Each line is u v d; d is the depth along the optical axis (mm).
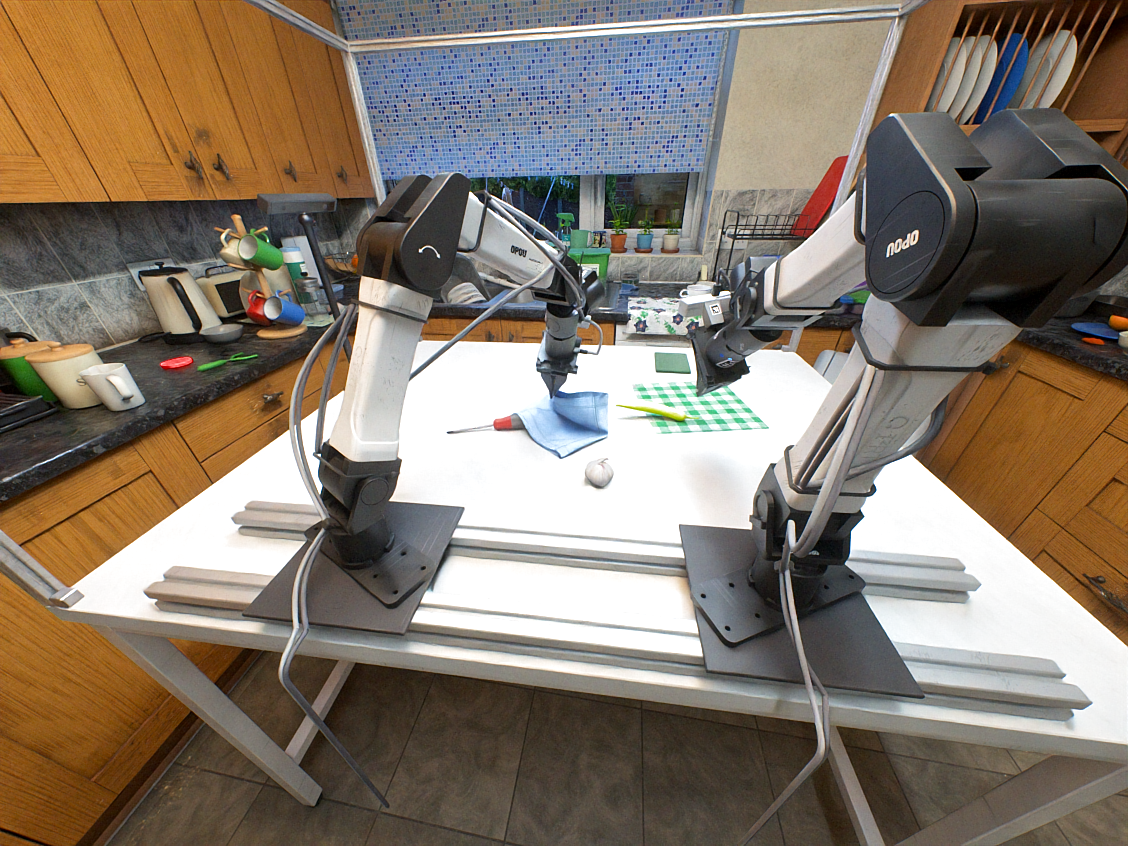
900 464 717
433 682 1201
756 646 389
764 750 1043
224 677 1165
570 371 707
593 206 2090
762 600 422
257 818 944
